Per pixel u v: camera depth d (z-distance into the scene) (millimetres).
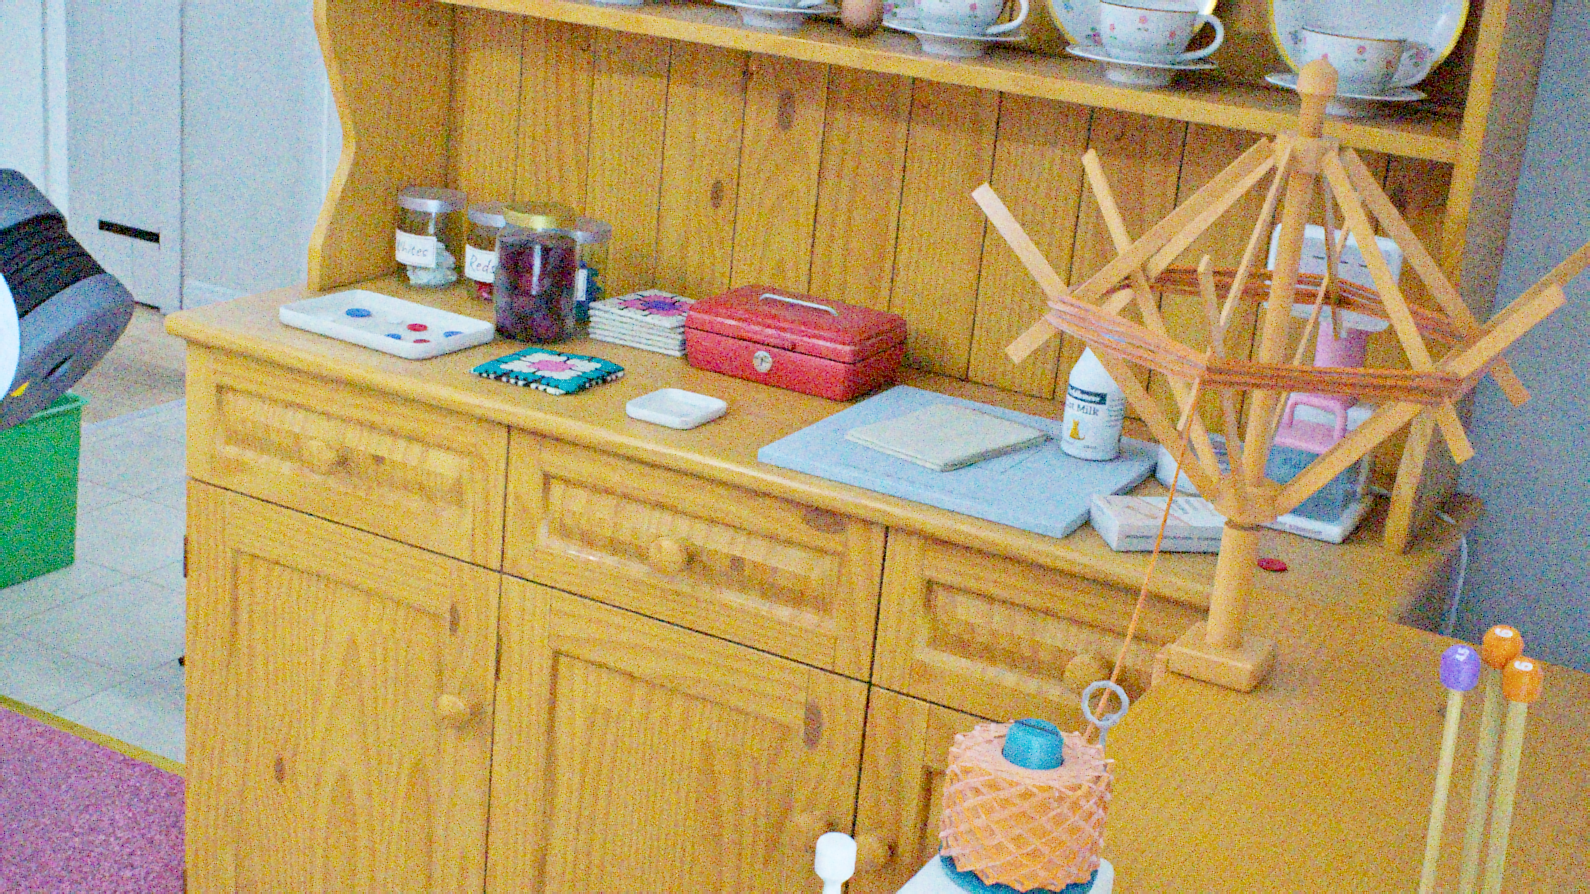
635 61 2332
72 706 3199
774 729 1962
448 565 2099
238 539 2232
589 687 2053
